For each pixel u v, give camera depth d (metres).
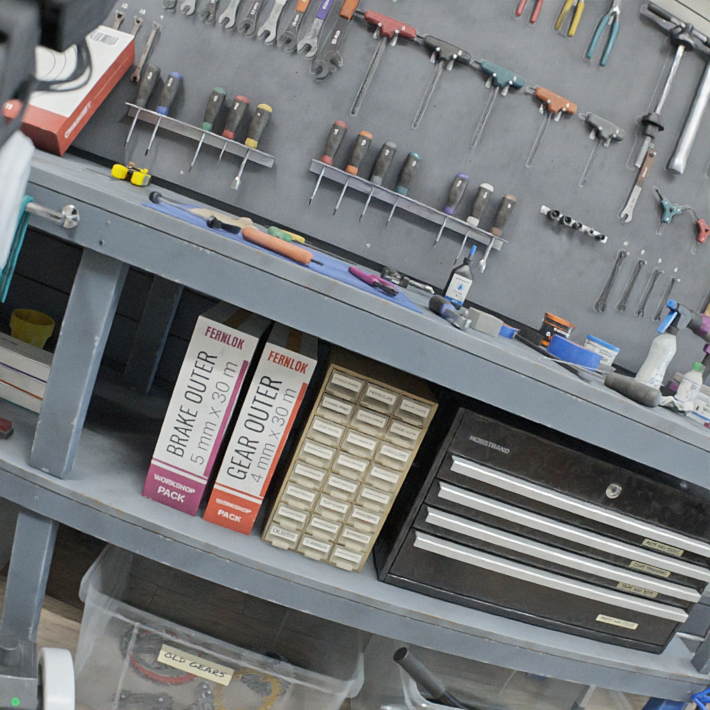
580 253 1.431
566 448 0.989
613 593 1.053
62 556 1.375
